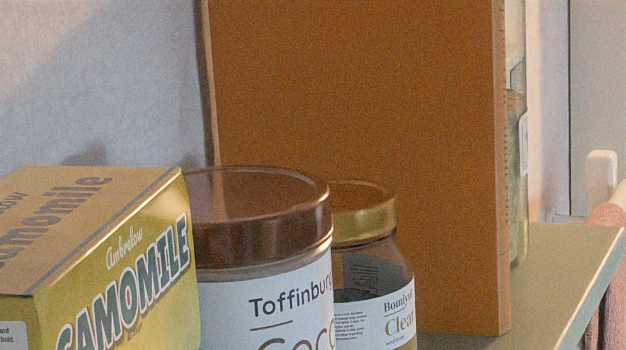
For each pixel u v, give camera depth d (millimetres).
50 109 721
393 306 776
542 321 899
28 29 698
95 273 523
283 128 865
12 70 688
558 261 994
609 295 1515
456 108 840
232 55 857
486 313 876
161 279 585
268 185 690
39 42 708
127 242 551
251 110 865
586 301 936
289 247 654
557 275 970
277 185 690
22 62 695
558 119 1806
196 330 627
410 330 793
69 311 503
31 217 554
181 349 609
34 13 702
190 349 620
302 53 848
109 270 535
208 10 851
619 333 1544
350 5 834
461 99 838
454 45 829
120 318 545
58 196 577
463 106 839
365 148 859
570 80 1845
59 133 730
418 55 835
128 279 552
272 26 846
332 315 695
